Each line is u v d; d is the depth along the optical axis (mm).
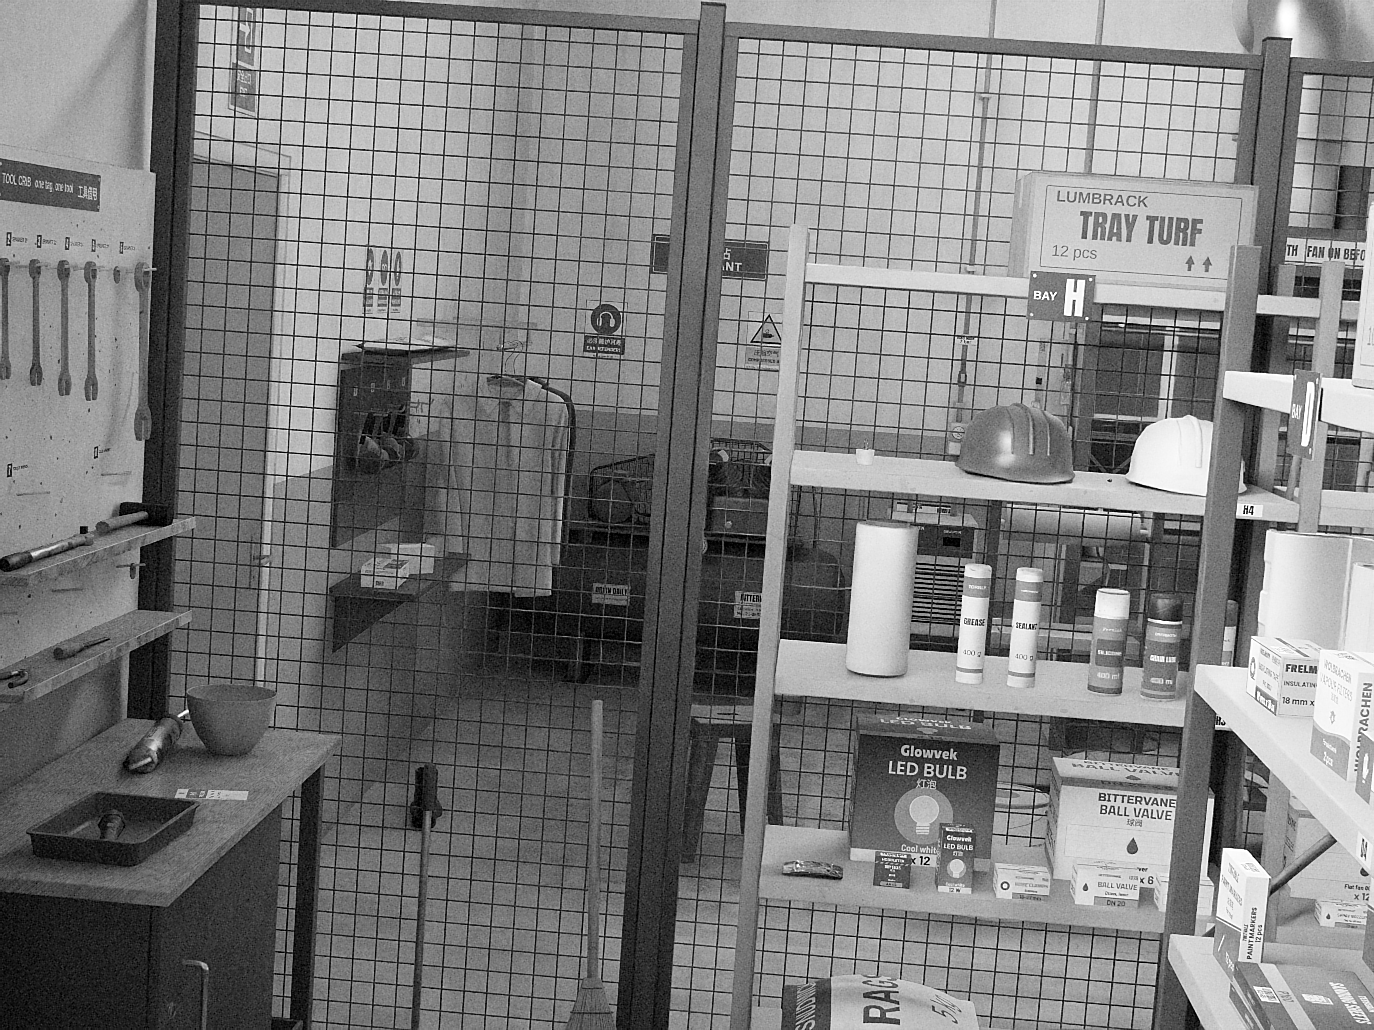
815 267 3885
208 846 3550
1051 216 3893
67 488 3986
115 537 4063
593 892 4383
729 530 9523
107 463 4200
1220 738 4377
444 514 7766
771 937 5961
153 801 3672
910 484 3915
